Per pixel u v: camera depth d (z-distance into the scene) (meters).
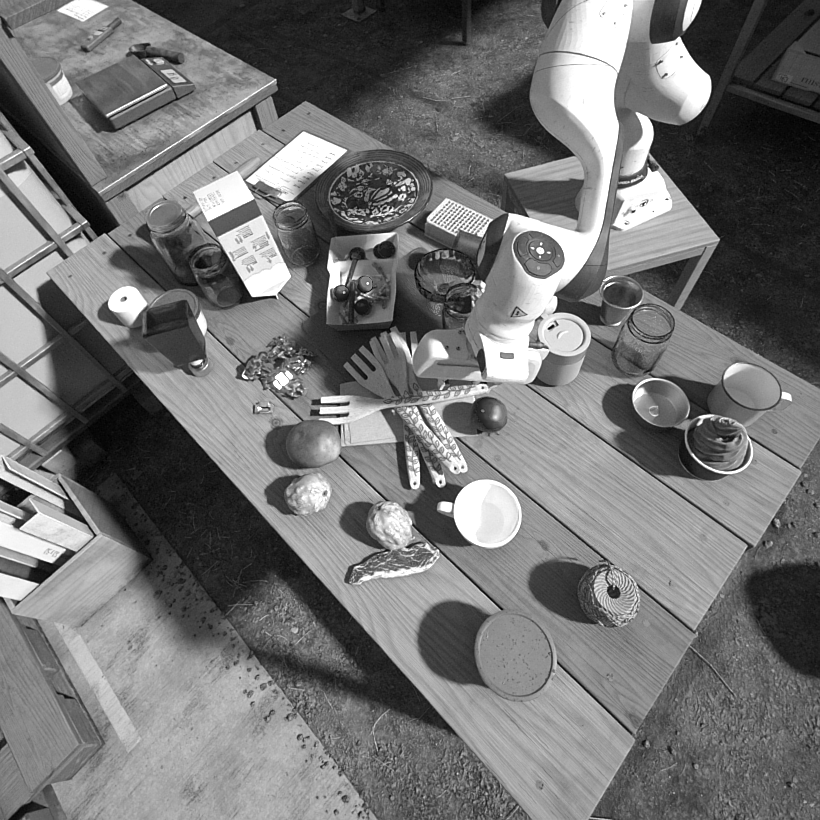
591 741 0.732
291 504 0.893
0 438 1.560
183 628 1.591
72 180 1.710
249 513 1.758
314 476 0.902
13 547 1.380
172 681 1.523
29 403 1.564
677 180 2.343
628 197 1.275
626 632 0.793
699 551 0.840
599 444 0.945
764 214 2.198
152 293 1.228
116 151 1.438
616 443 0.942
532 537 0.875
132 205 1.454
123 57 1.688
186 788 1.395
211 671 1.526
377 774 1.375
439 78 2.898
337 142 1.444
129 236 1.333
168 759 1.431
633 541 0.857
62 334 1.488
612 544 0.858
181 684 1.517
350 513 0.924
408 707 1.441
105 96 1.472
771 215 2.192
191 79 1.585
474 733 0.749
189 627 1.591
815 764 1.311
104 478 1.871
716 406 0.929
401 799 1.344
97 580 1.550
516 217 0.800
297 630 1.563
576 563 0.848
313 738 1.422
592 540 0.864
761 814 1.274
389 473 0.954
